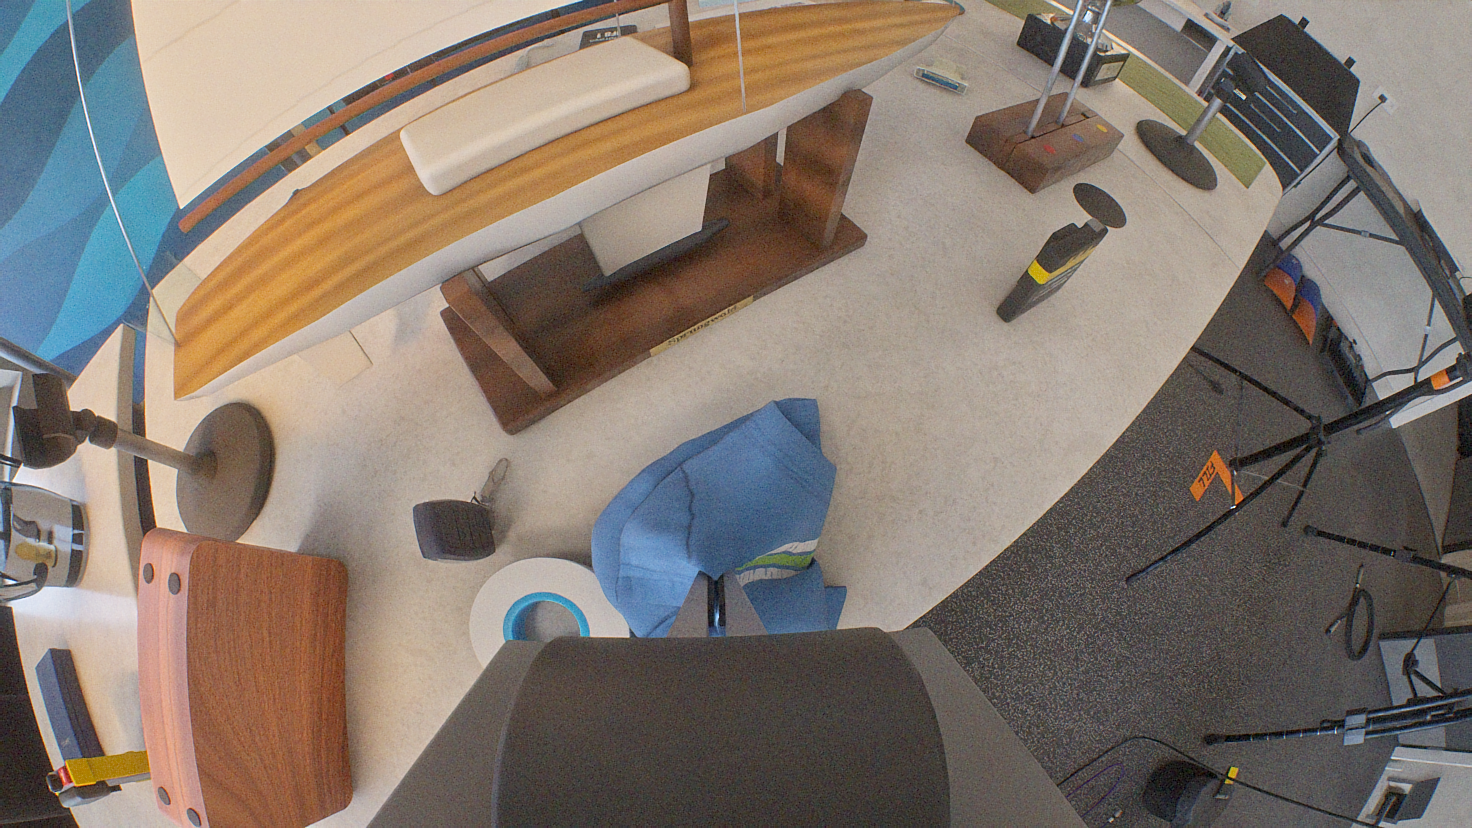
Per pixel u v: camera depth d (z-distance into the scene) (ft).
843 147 0.715
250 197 2.729
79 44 0.809
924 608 0.803
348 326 0.532
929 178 1.129
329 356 0.724
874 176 1.136
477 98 0.536
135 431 1.202
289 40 0.299
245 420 0.988
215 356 0.487
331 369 0.750
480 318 0.594
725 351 0.992
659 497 0.757
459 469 0.950
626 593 0.750
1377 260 2.255
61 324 2.060
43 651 0.818
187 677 0.444
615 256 0.920
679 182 0.822
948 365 0.951
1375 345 2.770
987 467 0.877
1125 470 3.184
